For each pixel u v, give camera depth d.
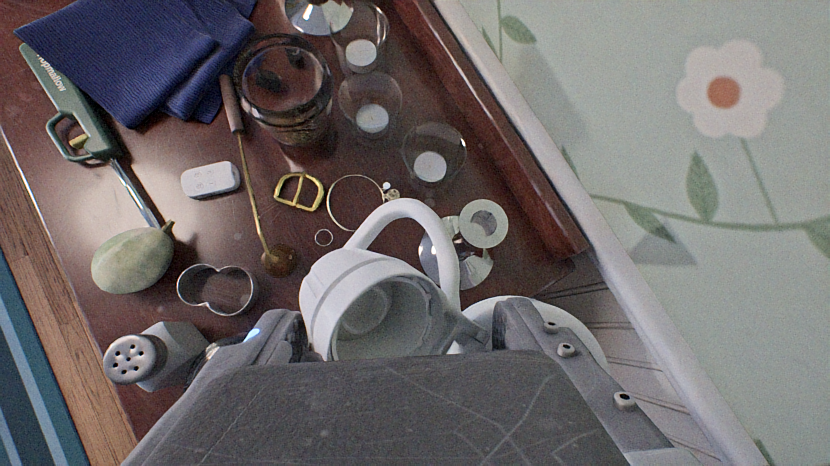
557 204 0.433
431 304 0.122
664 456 0.061
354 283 0.103
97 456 1.167
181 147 0.465
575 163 0.437
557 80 0.396
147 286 0.407
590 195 0.441
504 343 0.119
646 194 0.364
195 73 0.462
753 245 0.294
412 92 0.512
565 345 0.093
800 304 0.284
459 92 0.485
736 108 0.257
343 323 0.118
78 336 1.231
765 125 0.247
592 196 0.439
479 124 0.480
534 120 0.458
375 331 0.133
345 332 0.126
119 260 0.378
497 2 0.419
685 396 0.422
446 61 0.475
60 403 1.182
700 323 0.384
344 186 0.475
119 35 0.458
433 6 0.492
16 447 1.148
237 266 0.441
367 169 0.482
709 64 0.258
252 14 0.513
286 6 0.516
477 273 0.461
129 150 0.458
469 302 0.459
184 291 0.421
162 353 0.339
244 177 0.465
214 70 0.461
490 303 0.153
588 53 0.343
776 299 0.299
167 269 0.433
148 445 0.067
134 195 0.431
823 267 0.258
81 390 1.200
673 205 0.342
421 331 0.124
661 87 0.297
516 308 0.118
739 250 0.306
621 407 0.073
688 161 0.308
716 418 0.404
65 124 0.457
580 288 0.563
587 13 0.324
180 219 0.446
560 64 0.381
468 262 0.455
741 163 0.271
